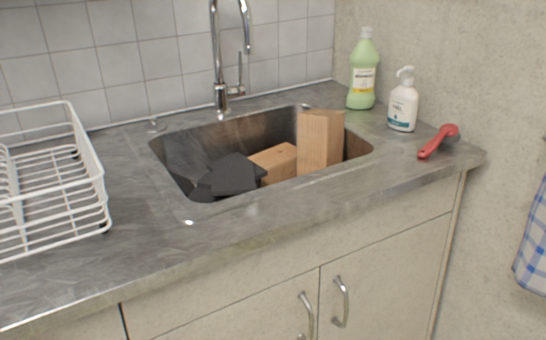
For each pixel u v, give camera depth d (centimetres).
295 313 98.5
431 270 120.1
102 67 109.9
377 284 110.0
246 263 84.3
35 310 63.6
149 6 109.3
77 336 72.3
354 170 95.6
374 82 122.3
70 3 100.9
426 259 116.5
